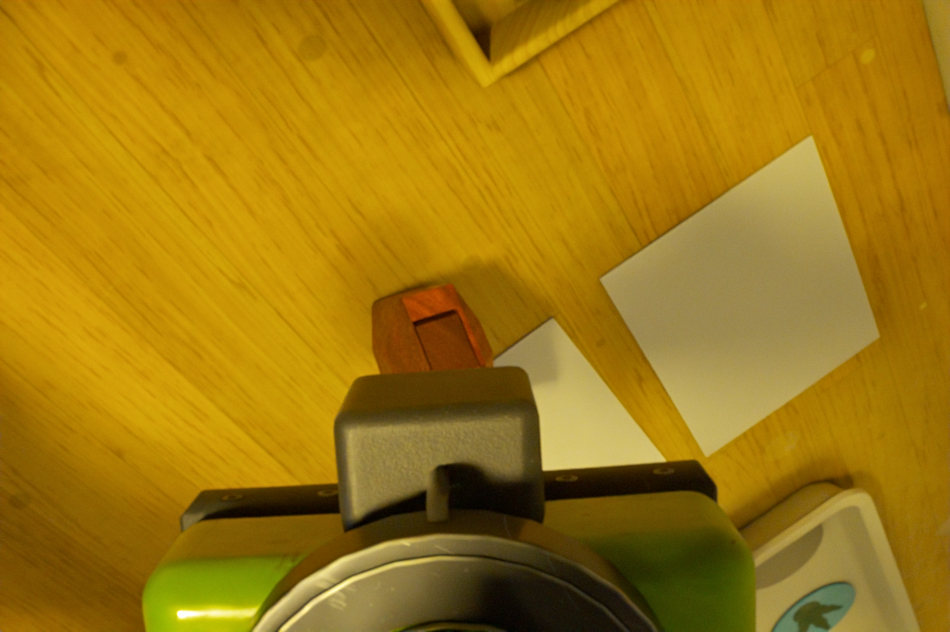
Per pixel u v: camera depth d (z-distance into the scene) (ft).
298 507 0.715
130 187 1.290
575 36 1.388
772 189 1.656
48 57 1.162
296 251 1.427
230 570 0.609
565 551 0.566
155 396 1.478
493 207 1.498
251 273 1.421
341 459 0.629
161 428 1.512
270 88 1.283
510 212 1.513
